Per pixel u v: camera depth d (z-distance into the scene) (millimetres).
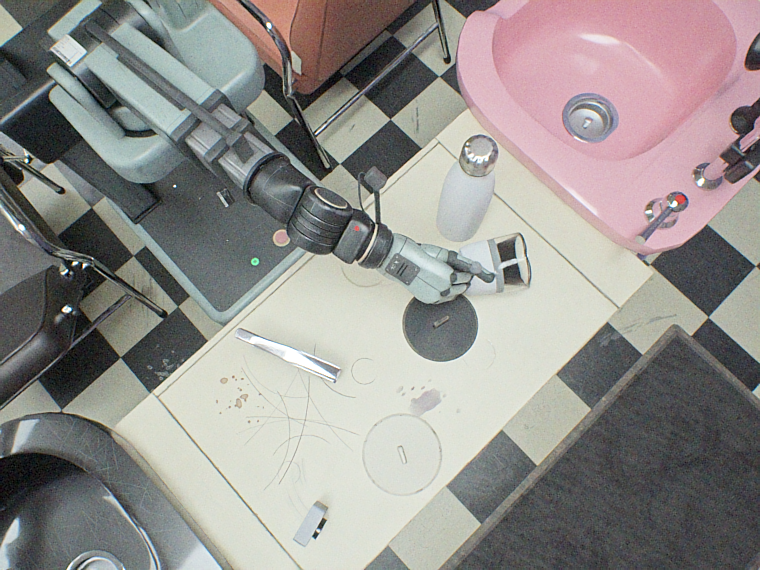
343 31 1294
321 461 843
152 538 790
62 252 1291
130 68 809
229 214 1582
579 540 1593
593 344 1726
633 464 1636
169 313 1793
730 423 1652
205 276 1543
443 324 876
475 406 854
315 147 1763
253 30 1544
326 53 1343
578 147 1111
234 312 1521
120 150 994
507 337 877
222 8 1564
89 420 839
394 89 1949
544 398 1694
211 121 726
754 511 1595
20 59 1033
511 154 946
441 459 835
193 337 1772
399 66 1969
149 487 807
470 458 837
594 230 912
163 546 786
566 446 1655
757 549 1572
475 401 856
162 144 999
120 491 805
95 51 833
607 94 1136
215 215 1583
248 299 1528
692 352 1704
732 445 1638
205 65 1028
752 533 1582
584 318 879
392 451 835
